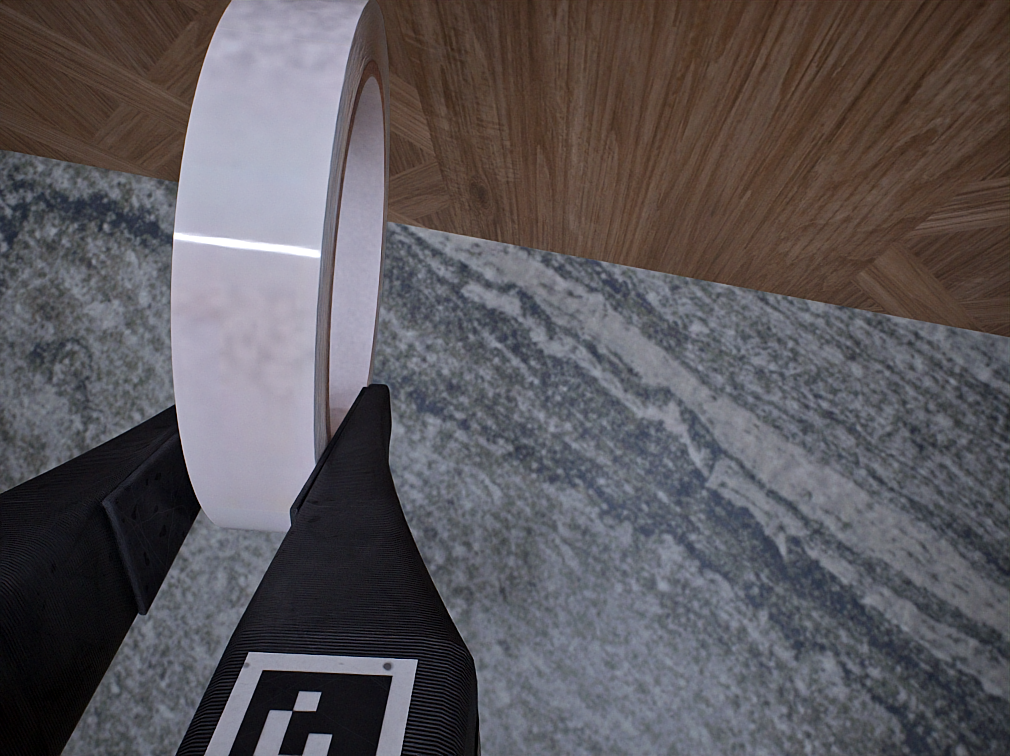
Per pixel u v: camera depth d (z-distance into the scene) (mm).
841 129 224
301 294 95
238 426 101
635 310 364
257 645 69
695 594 334
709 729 322
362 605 74
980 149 219
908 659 324
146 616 344
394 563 81
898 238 282
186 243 93
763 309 361
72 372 372
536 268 372
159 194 391
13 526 87
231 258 94
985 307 325
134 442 109
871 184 250
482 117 263
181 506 114
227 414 100
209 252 93
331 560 81
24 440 366
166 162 369
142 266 383
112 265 384
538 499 347
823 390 351
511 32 214
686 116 235
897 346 354
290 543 85
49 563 85
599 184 292
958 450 342
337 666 67
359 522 89
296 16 106
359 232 179
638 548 340
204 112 95
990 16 171
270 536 349
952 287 313
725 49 201
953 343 353
